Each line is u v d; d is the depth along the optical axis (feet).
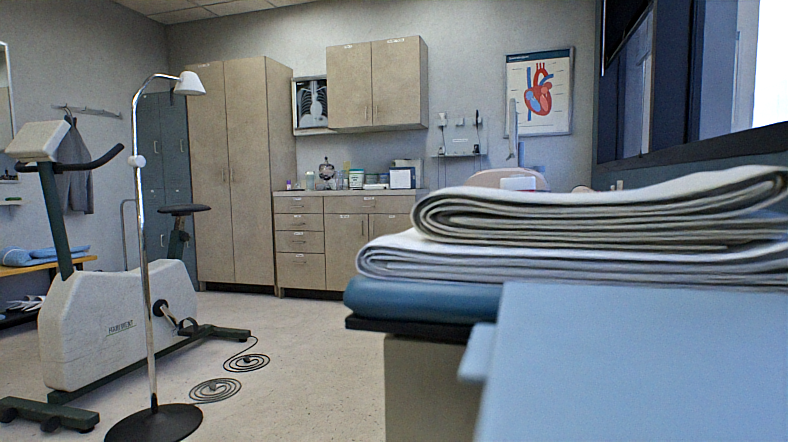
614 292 1.489
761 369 0.868
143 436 5.117
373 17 11.737
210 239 12.256
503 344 1.028
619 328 1.125
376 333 8.783
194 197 12.282
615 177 7.794
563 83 10.485
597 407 0.734
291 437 5.193
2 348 8.329
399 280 2.105
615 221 1.859
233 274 12.137
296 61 12.537
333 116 11.299
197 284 12.604
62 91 10.686
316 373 6.957
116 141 12.123
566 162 10.646
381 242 2.156
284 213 11.775
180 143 12.251
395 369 2.360
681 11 5.360
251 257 11.905
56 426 5.359
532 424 0.686
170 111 12.248
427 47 11.307
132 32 12.587
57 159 10.466
